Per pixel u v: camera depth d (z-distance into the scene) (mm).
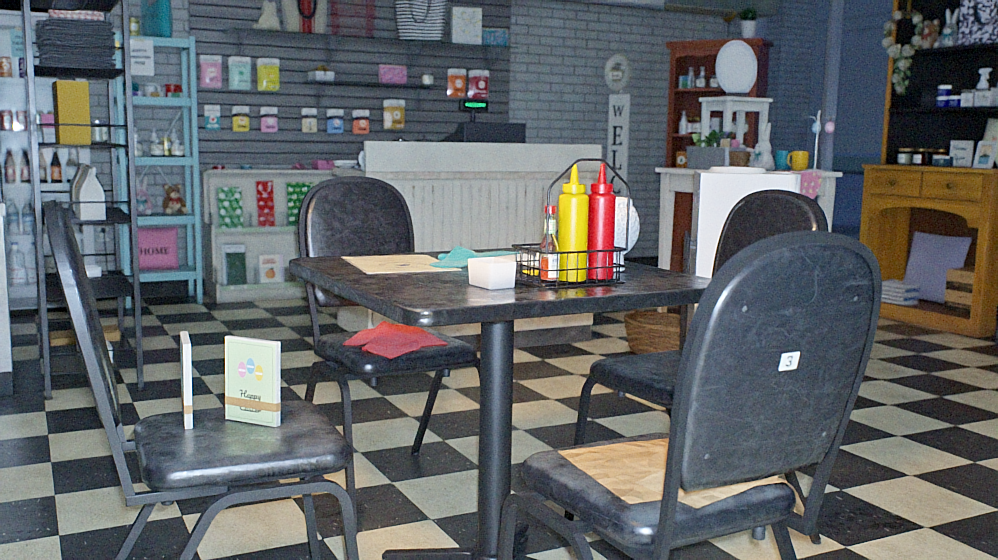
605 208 1915
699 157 4741
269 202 6084
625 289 1877
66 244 1556
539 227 4676
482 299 1731
